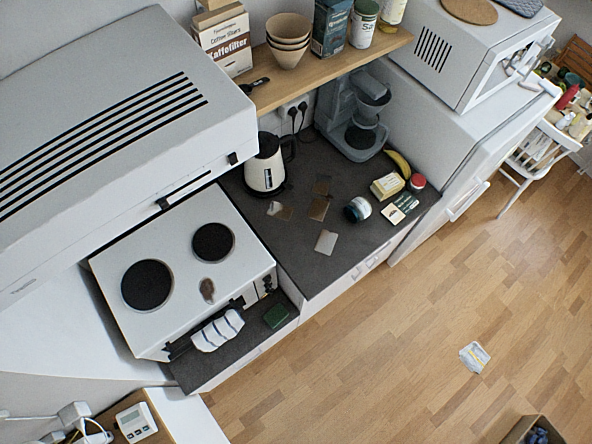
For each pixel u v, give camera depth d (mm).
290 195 1302
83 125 509
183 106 530
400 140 1369
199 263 1149
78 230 484
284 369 1837
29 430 757
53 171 468
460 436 1686
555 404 1751
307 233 1234
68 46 604
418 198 1317
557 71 2000
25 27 531
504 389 1800
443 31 951
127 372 996
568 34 2111
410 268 2130
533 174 1946
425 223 1535
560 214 2353
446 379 1829
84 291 1072
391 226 1258
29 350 586
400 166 1352
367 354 1887
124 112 522
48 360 631
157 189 538
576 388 1790
